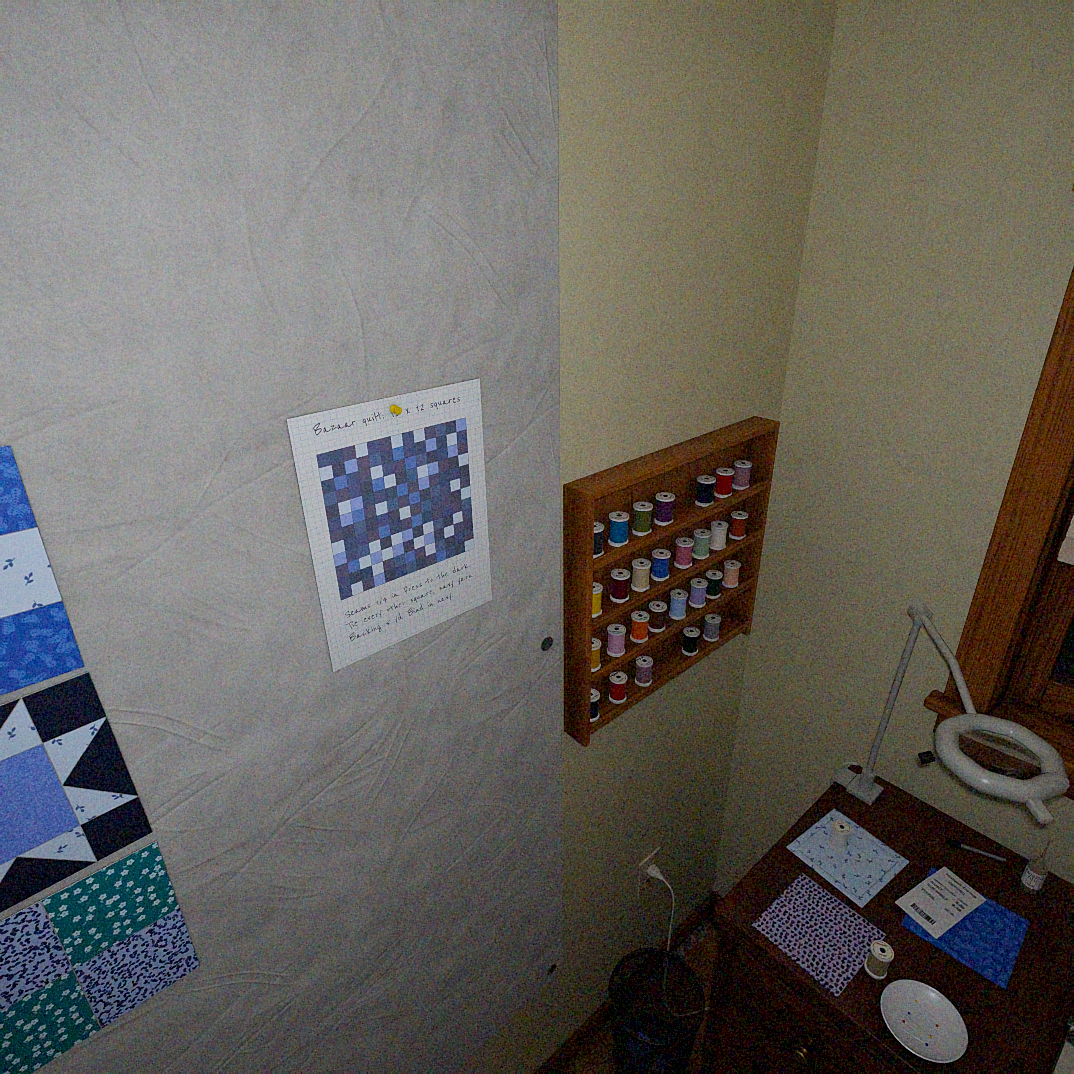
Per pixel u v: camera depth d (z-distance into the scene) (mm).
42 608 536
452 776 930
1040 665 1146
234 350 571
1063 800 1123
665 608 1156
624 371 962
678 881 1690
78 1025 673
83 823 613
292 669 707
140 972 700
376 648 771
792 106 1021
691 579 1251
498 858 1065
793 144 1052
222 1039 806
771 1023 1082
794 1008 1030
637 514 1040
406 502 735
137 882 665
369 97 578
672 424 1076
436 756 896
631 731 1299
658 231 918
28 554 518
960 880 1118
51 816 591
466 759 938
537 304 768
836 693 1387
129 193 490
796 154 1066
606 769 1282
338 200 588
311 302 600
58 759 580
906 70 978
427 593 795
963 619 1154
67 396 504
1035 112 888
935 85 958
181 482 576
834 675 1377
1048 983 973
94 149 469
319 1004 899
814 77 1034
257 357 585
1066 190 889
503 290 731
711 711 1504
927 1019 931
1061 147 880
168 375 544
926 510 1144
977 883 1115
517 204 708
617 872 1450
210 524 604
